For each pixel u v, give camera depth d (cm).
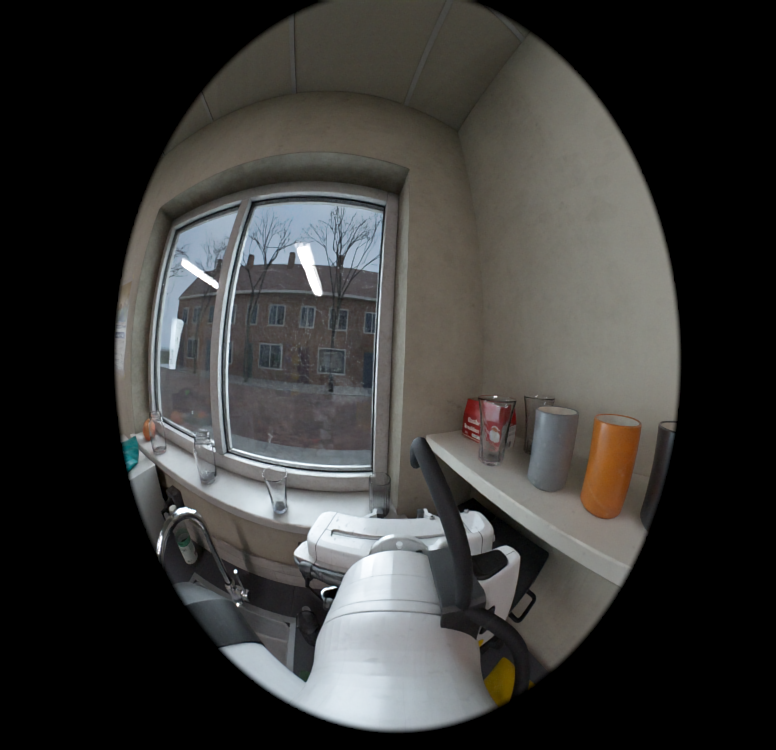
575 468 16.5
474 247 54.2
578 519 8.0
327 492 49.0
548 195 23.8
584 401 19.8
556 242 25.1
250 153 27.2
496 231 45.6
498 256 46.0
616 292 11.5
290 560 32.3
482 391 53.5
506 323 44.3
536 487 17.0
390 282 57.1
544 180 23.5
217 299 36.6
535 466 18.0
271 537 31.1
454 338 50.0
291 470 47.0
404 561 7.1
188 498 18.4
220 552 20.2
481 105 35.7
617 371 12.1
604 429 8.3
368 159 43.1
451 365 49.6
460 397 50.6
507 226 40.6
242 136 23.8
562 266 24.6
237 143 23.5
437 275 48.6
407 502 44.9
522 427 36.5
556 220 23.6
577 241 19.1
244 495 31.8
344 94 37.8
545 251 28.9
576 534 6.6
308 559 9.6
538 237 30.3
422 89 38.3
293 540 33.6
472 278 53.1
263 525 28.5
